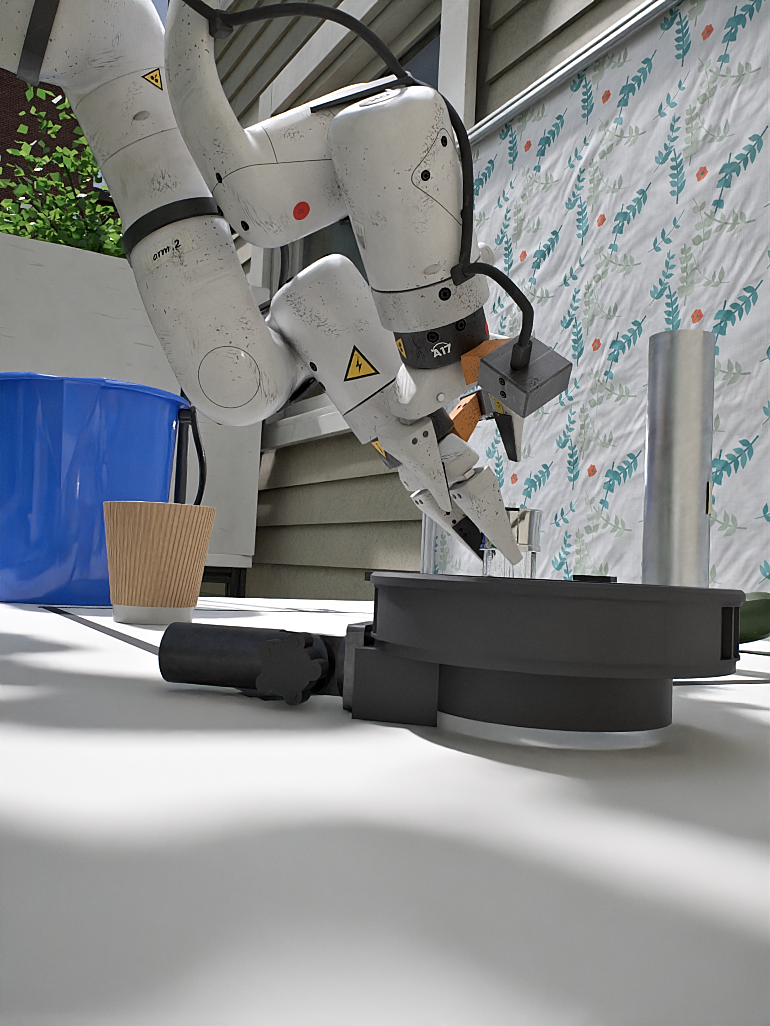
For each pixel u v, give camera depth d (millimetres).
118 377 2246
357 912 163
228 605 1222
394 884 178
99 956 141
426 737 334
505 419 669
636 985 140
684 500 661
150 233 621
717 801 259
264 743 309
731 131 1115
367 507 2091
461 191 548
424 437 610
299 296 655
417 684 359
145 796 235
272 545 2567
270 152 558
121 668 494
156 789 242
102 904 162
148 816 217
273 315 680
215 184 579
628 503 1220
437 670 357
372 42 542
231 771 266
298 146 564
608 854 204
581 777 281
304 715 369
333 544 2234
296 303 657
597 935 158
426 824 221
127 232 630
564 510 1335
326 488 2301
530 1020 127
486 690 335
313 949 147
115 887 170
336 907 165
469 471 669
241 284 614
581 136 1365
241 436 2396
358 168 526
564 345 1363
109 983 133
